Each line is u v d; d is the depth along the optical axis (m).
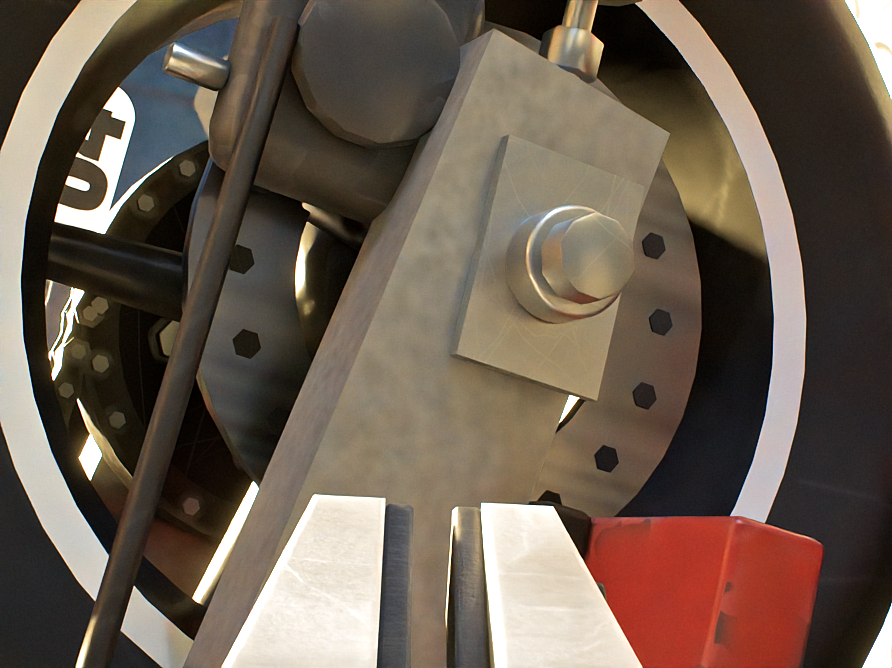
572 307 0.315
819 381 0.405
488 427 0.320
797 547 0.286
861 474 0.400
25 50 0.338
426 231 0.318
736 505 0.397
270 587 0.111
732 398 0.409
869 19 0.555
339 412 0.308
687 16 0.402
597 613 0.110
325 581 0.112
